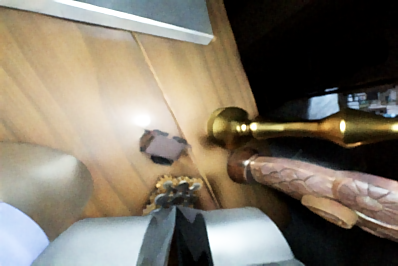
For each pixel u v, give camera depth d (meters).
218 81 0.166
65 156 0.083
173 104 0.134
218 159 0.165
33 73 0.084
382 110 4.101
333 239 0.360
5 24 0.078
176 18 0.118
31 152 0.068
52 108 0.088
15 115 0.080
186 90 0.142
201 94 0.152
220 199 0.167
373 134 0.064
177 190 0.120
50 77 0.088
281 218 0.246
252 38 1.066
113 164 0.106
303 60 1.926
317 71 1.994
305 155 0.456
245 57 1.469
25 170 0.054
